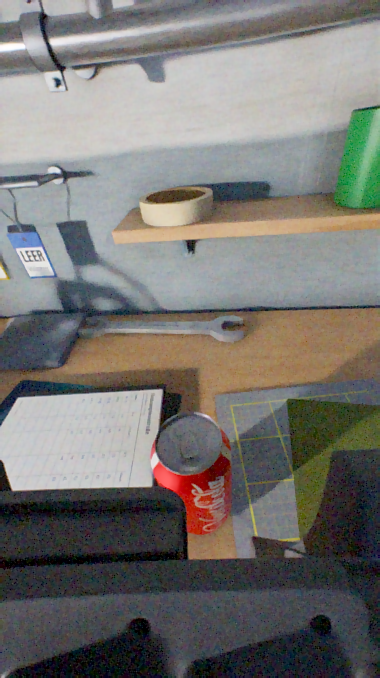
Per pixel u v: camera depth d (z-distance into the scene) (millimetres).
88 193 423
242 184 399
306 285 497
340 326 468
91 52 251
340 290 498
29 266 442
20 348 478
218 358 434
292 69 321
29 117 368
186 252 466
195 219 340
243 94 336
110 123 365
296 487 276
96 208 436
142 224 355
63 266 508
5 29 248
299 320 490
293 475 285
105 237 467
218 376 405
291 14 228
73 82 343
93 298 550
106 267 504
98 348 478
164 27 236
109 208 435
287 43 309
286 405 352
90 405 368
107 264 499
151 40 243
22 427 350
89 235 466
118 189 416
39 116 367
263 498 271
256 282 501
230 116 350
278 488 277
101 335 507
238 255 470
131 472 293
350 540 53
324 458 295
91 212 441
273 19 231
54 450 321
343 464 54
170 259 484
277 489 276
